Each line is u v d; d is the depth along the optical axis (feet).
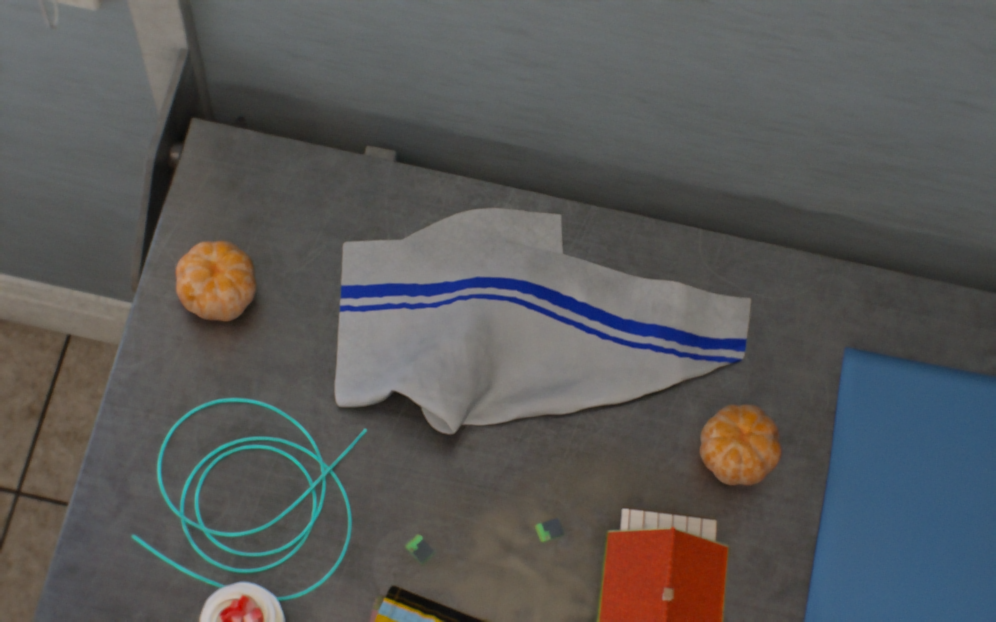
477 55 5.542
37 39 6.053
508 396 5.491
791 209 6.008
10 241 7.771
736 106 5.488
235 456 5.404
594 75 5.501
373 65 5.733
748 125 5.575
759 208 6.050
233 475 5.384
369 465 5.413
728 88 5.404
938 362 5.601
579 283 5.606
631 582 5.137
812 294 5.659
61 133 6.680
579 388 5.493
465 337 5.437
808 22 5.001
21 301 8.272
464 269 5.604
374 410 5.471
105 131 6.585
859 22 4.949
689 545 5.151
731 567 5.356
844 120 5.427
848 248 6.174
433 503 5.382
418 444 5.441
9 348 8.525
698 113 5.574
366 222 5.675
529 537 5.358
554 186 6.223
